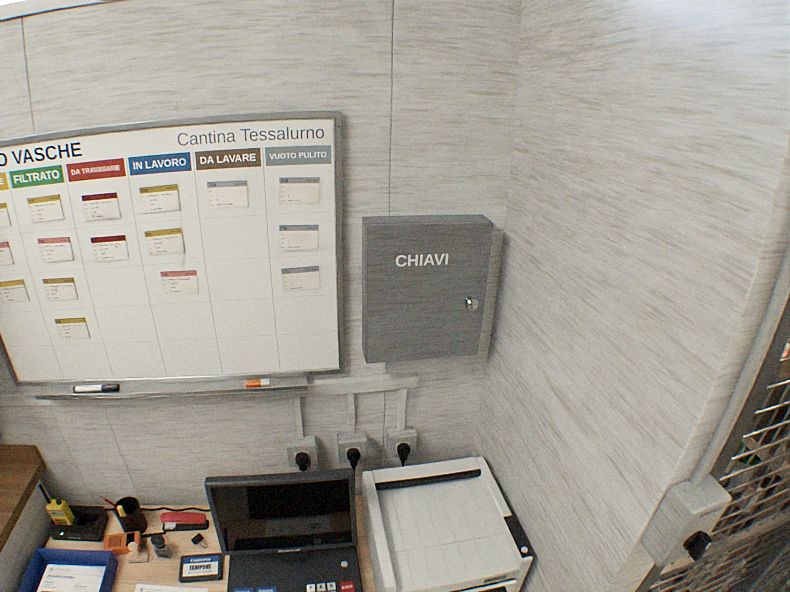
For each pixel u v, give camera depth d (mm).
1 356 1027
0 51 739
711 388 496
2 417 1103
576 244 806
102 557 1050
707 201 490
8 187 853
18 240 906
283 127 924
